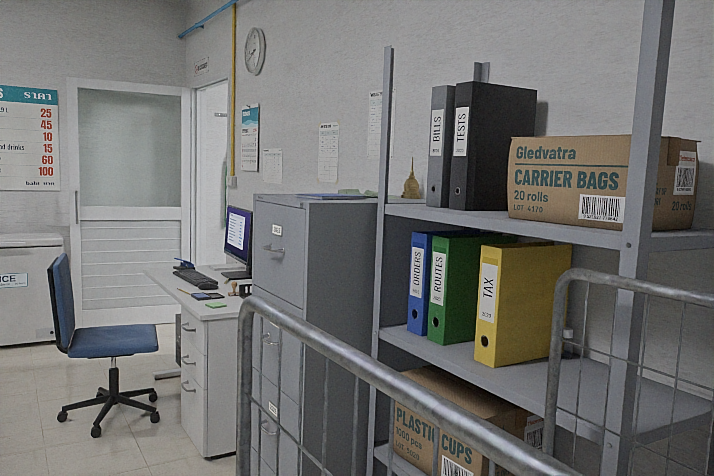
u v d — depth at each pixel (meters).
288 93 3.374
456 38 2.124
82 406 3.229
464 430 0.411
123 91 4.809
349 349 0.561
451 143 1.750
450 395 1.723
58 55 4.690
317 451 1.921
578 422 1.236
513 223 1.375
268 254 2.080
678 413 1.301
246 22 3.905
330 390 1.916
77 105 4.668
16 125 4.593
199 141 5.133
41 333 4.427
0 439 2.981
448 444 1.688
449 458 1.687
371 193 2.196
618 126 1.579
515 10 1.879
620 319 1.140
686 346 1.441
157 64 5.077
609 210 1.245
